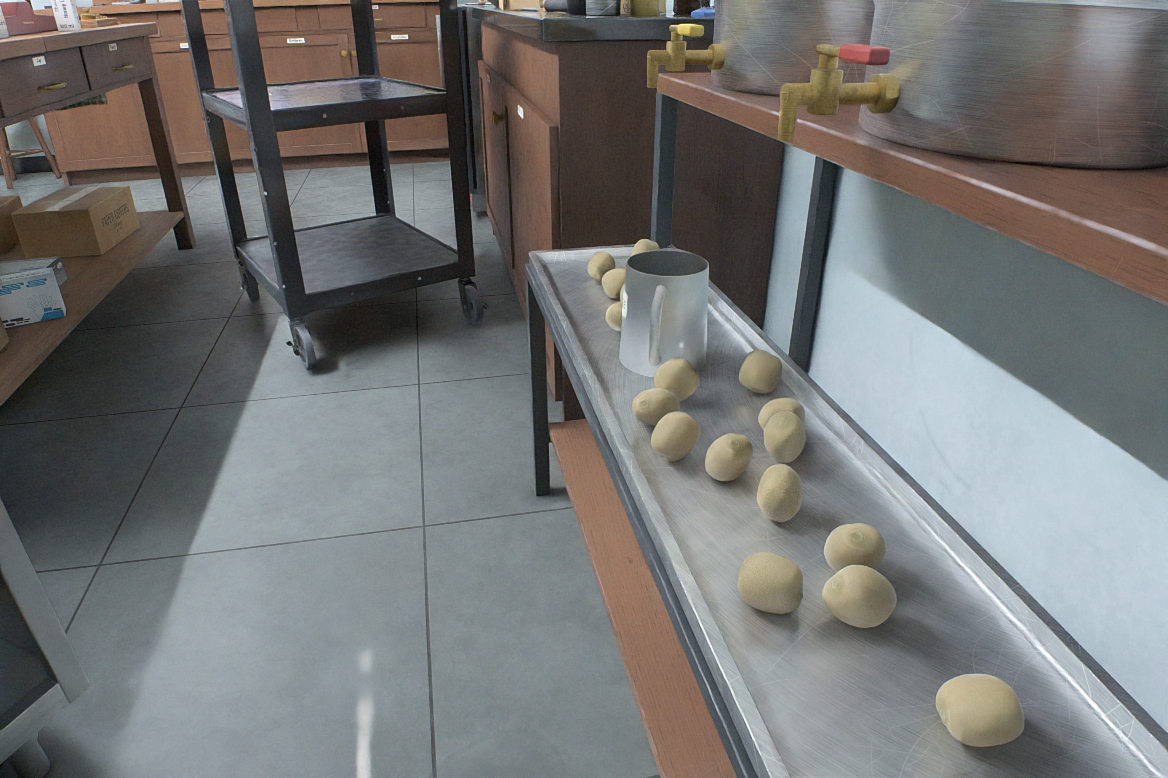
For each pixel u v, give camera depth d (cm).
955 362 106.3
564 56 133.6
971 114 57.9
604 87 137.6
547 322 110.2
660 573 61.5
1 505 76.9
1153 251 39.1
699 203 152.3
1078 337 84.3
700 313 88.9
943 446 110.9
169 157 281.8
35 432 173.6
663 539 61.4
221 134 227.8
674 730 84.3
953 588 58.6
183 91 396.9
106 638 117.2
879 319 124.3
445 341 218.4
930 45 58.8
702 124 144.6
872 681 50.7
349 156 436.3
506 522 144.4
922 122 61.3
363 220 263.5
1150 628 77.8
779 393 87.5
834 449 76.8
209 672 111.7
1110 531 82.2
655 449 73.3
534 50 160.2
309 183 401.5
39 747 94.3
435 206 355.0
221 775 96.4
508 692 109.1
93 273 227.1
